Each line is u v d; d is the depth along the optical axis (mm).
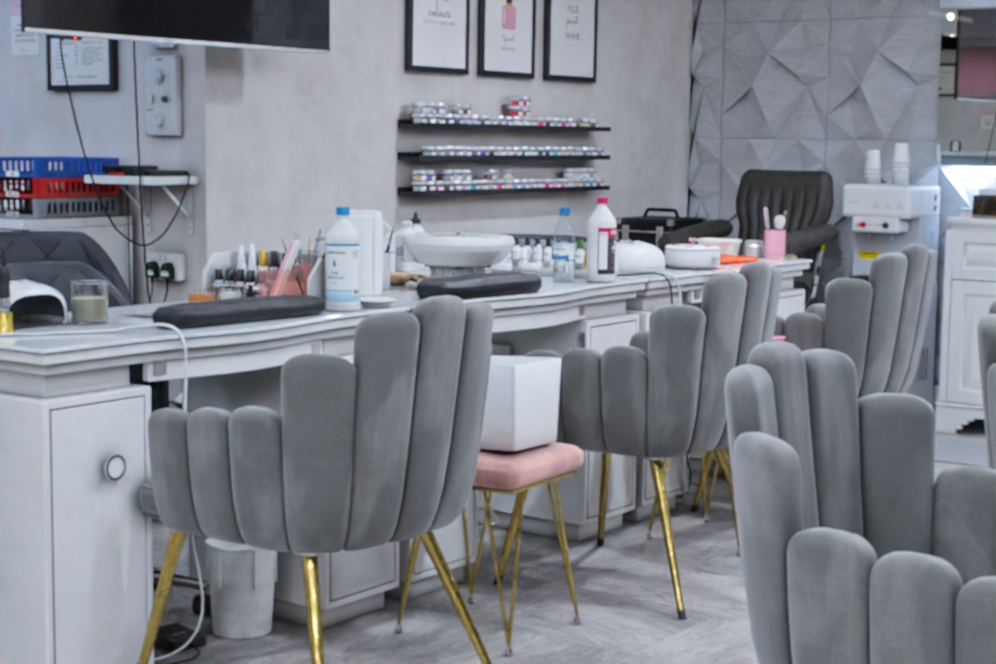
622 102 7497
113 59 5637
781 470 2240
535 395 3908
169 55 5474
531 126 6744
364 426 3126
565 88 7119
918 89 7361
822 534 2204
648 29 7630
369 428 3130
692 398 4155
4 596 3376
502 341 5012
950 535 2655
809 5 7618
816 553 2202
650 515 5273
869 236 7159
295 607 4072
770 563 2271
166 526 3365
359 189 6084
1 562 3372
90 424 3356
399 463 3196
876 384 5078
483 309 3313
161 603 3444
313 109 5852
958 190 7273
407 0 6202
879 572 2154
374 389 3116
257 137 5638
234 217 5579
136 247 5679
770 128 7768
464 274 4581
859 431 2665
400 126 6221
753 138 7850
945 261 6821
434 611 4192
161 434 3288
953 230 6791
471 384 3323
